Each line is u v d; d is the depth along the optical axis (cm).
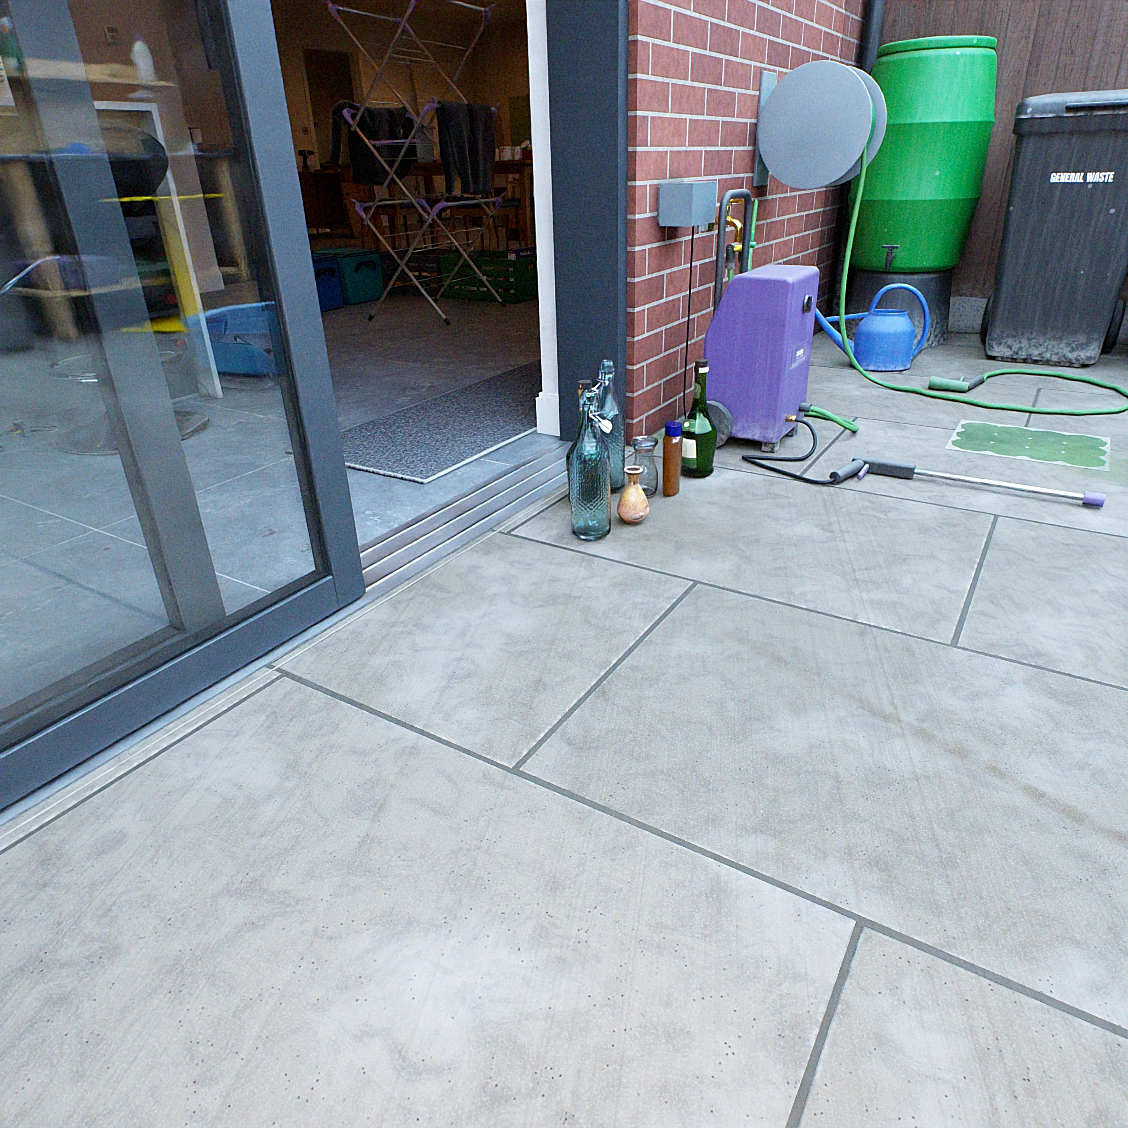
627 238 198.3
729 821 96.2
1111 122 250.1
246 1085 69.8
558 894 87.1
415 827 96.5
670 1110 67.0
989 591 144.5
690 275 216.1
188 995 77.5
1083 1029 72.2
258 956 81.2
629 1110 67.1
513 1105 67.7
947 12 308.2
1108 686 118.4
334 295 450.4
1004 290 288.1
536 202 208.1
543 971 78.8
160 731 114.4
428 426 243.1
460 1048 72.2
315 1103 68.3
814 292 209.2
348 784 103.6
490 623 139.0
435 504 188.2
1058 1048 70.7
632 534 170.6
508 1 970.8
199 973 79.6
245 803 101.0
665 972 78.4
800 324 204.8
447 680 124.0
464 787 102.5
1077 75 295.3
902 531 168.2
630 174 191.4
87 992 78.1
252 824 97.7
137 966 80.5
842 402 257.0
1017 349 294.6
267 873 90.8
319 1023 74.7
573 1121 66.5
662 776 103.5
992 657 125.9
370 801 100.7
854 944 80.9
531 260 455.7
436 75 1109.4
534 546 166.6
